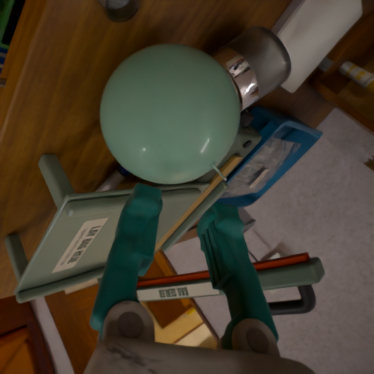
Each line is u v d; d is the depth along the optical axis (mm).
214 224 145
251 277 126
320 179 751
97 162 335
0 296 457
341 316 704
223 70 207
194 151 194
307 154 777
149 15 230
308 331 754
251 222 657
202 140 191
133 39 239
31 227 359
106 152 331
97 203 247
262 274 337
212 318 972
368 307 671
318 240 748
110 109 203
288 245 805
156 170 206
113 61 244
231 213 145
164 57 193
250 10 287
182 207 403
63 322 1781
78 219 266
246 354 83
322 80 494
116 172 358
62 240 279
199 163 203
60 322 1771
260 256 863
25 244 381
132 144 197
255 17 300
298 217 789
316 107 626
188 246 1053
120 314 96
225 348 105
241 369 78
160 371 72
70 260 324
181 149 191
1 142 242
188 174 211
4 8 573
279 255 791
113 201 261
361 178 681
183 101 182
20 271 315
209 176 388
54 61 215
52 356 1798
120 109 195
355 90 577
